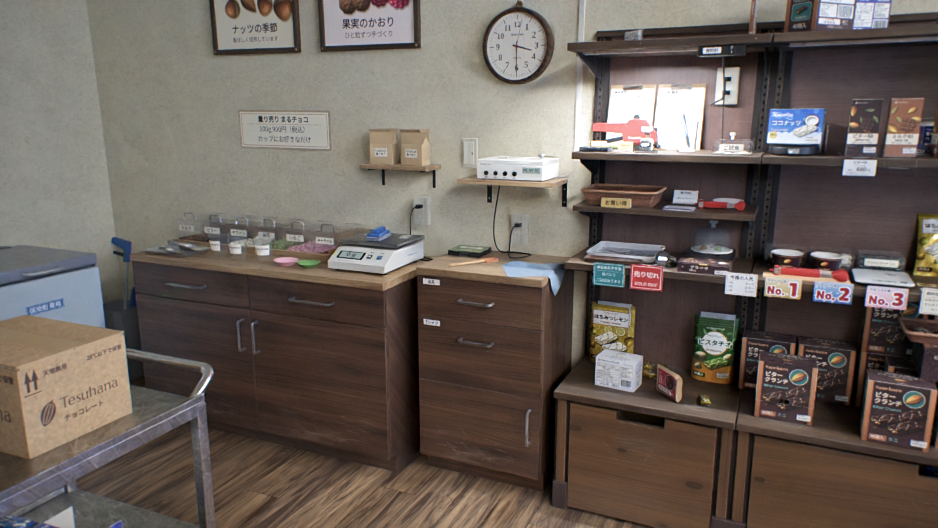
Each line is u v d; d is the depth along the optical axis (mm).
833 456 2153
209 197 3524
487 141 2849
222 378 3043
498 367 2585
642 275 2334
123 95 3618
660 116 2503
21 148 3358
